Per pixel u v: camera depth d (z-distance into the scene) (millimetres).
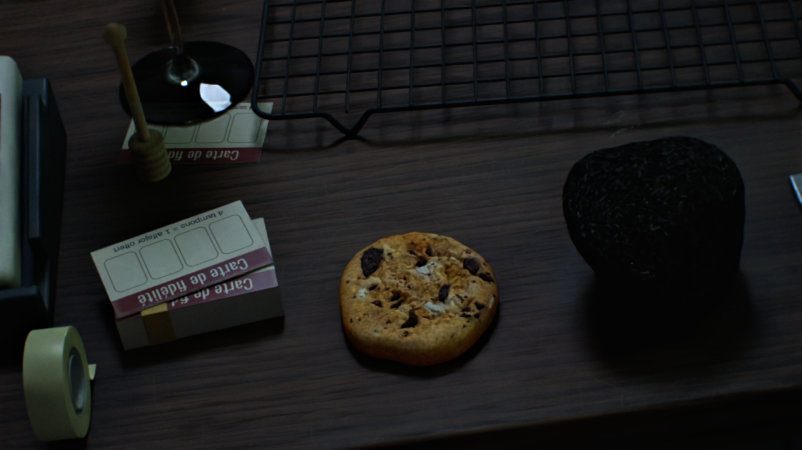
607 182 793
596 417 779
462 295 825
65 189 950
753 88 938
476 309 818
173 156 958
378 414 795
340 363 823
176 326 843
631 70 934
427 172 920
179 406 816
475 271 837
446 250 850
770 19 951
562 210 884
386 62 999
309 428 794
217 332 850
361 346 818
